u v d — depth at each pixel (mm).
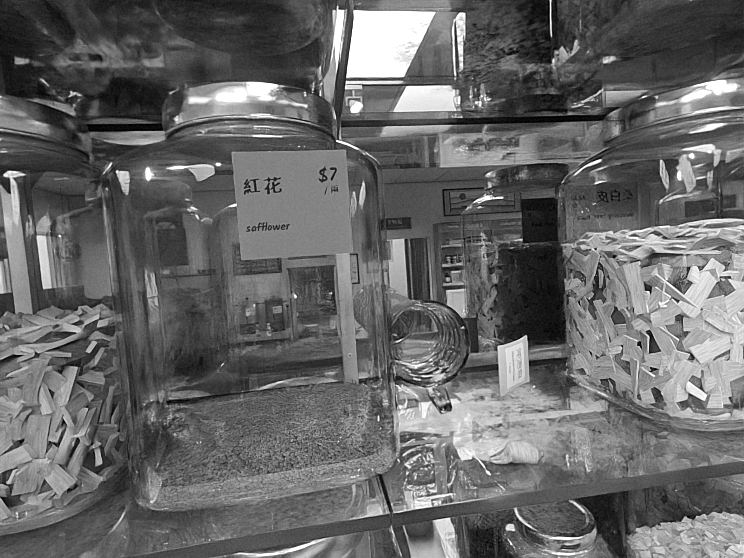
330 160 286
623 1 392
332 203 287
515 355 490
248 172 277
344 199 288
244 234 279
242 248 279
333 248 289
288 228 283
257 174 278
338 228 289
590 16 432
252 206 279
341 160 287
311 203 285
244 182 277
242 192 277
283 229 283
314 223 286
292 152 281
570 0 459
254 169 278
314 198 285
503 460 319
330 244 288
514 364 488
